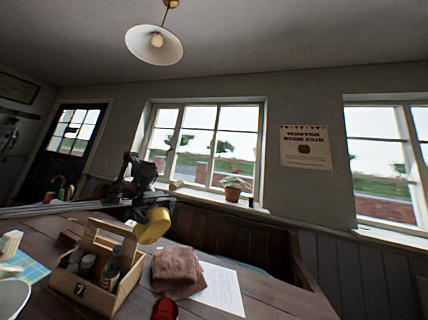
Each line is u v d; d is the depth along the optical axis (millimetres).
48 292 416
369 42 943
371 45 963
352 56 1072
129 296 432
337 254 862
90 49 1363
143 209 388
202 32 1023
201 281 492
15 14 1066
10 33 1278
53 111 2310
